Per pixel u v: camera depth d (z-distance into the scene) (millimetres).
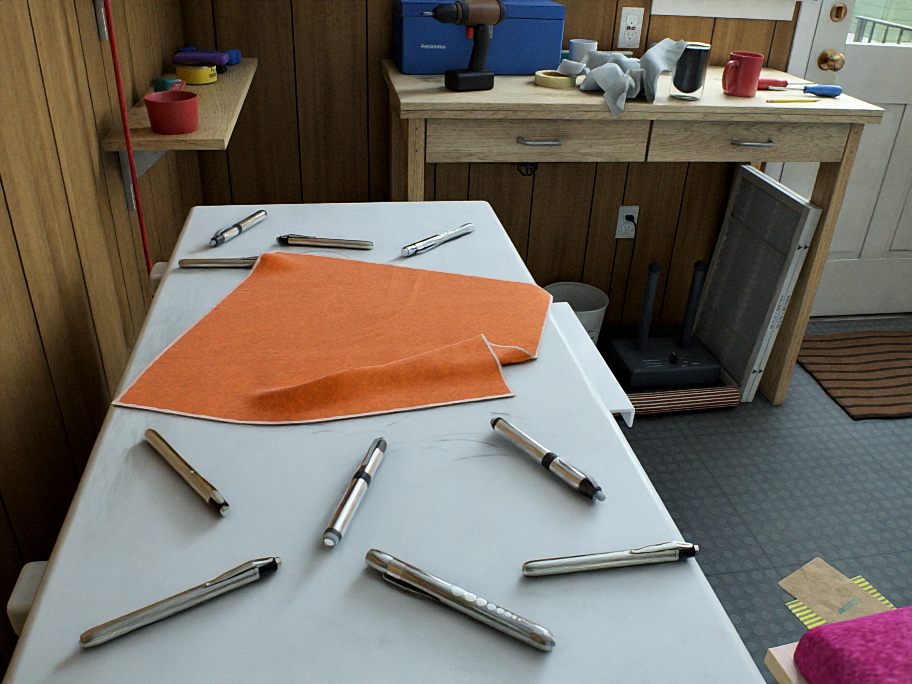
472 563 552
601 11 2139
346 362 784
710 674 476
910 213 2659
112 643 476
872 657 906
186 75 1607
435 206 1213
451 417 711
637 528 591
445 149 1737
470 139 1735
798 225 2050
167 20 1780
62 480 982
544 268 2517
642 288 2620
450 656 481
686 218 2513
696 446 2097
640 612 518
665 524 596
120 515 578
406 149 1755
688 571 553
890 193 2601
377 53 2096
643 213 2478
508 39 1920
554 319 895
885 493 1949
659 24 2183
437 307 902
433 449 667
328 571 539
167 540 557
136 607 502
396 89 1752
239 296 905
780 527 1824
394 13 1976
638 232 2509
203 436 669
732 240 2377
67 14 1070
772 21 2232
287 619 501
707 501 1898
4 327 827
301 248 1043
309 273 969
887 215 2644
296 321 858
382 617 506
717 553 1741
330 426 690
